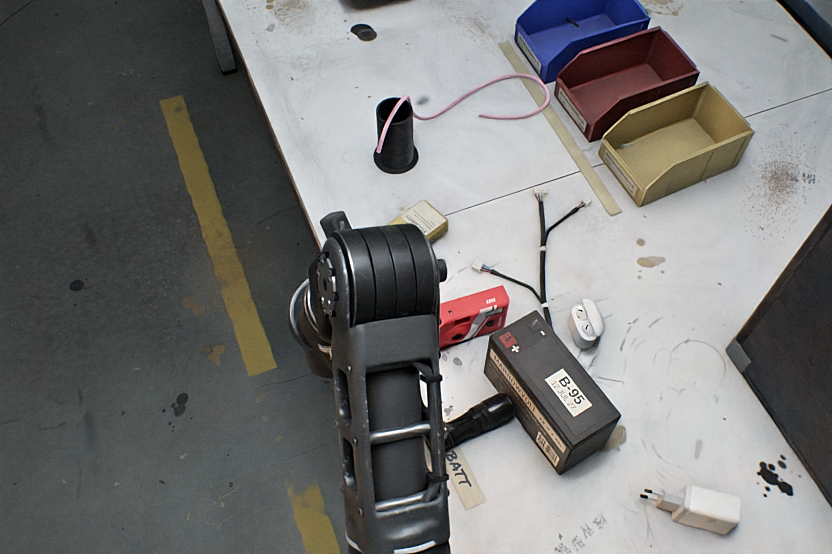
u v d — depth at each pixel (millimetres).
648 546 861
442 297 1022
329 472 1718
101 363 1847
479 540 863
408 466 513
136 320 1907
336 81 1219
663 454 915
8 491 1689
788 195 1113
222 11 1298
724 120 1119
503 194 1109
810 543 865
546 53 1249
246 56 1245
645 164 1134
